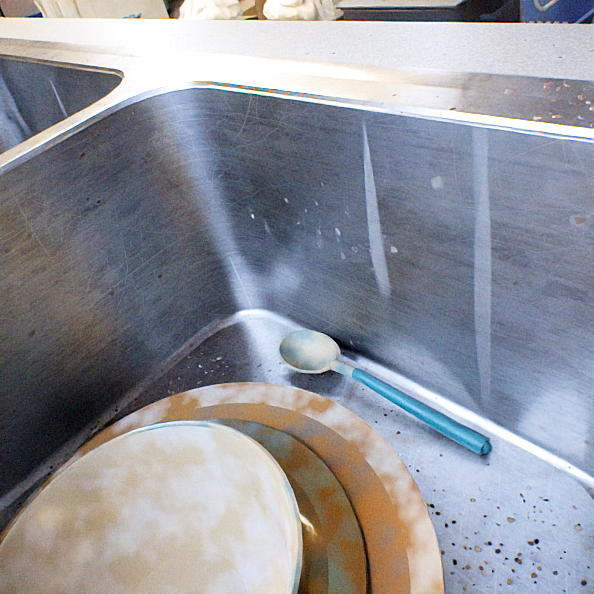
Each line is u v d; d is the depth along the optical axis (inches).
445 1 58.02
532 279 9.85
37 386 14.65
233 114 13.45
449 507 11.78
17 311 13.77
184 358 17.29
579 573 10.28
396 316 13.32
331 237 13.41
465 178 9.66
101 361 15.71
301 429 13.28
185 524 11.92
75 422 15.69
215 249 16.78
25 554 10.56
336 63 12.04
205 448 11.47
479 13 60.04
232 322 17.96
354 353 15.55
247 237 16.23
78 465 11.31
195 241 16.50
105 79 17.18
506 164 8.94
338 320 15.33
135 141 14.55
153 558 11.78
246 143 13.74
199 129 14.57
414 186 10.60
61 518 11.18
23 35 25.04
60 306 14.47
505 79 9.45
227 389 14.73
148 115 14.41
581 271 9.06
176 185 15.52
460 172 9.67
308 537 11.24
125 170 14.64
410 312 12.85
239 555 11.31
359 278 13.53
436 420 12.86
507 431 12.64
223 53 15.25
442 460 12.61
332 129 11.32
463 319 11.71
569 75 9.33
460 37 11.80
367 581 10.42
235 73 13.44
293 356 15.88
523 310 10.40
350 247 13.10
